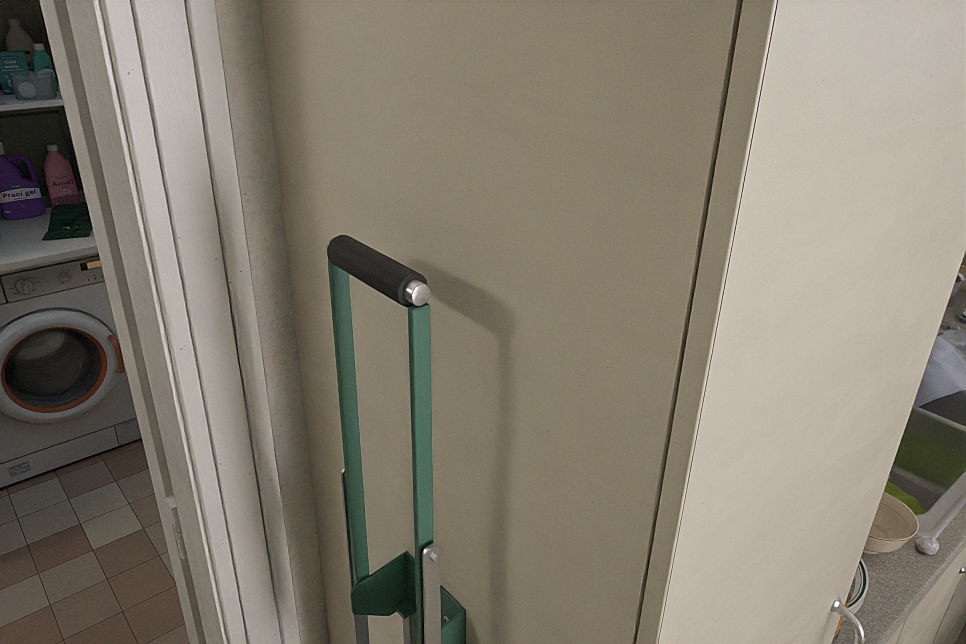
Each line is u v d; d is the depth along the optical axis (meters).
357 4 0.614
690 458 0.468
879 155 0.491
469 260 0.592
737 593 0.628
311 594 1.118
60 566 2.372
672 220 0.425
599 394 0.516
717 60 0.376
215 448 0.890
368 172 0.676
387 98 0.618
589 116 0.452
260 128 0.802
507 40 0.489
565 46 0.451
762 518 0.600
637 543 0.528
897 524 1.279
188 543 1.032
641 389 0.482
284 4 0.711
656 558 0.519
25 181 2.703
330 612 1.132
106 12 0.657
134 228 0.770
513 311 0.565
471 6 0.507
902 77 0.470
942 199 0.609
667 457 0.483
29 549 2.437
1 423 2.608
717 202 0.400
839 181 0.464
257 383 0.887
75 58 0.846
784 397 0.536
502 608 0.709
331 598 1.109
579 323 0.511
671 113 0.406
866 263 0.547
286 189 0.826
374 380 0.787
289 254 0.870
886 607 1.153
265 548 0.999
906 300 0.643
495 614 0.723
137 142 0.711
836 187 0.465
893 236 0.564
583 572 0.589
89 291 2.643
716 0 0.367
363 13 0.611
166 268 0.775
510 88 0.499
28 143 2.842
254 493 0.953
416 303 0.552
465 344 0.630
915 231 0.593
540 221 0.513
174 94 0.713
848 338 0.580
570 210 0.487
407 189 0.633
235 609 1.010
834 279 0.517
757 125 0.376
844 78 0.419
